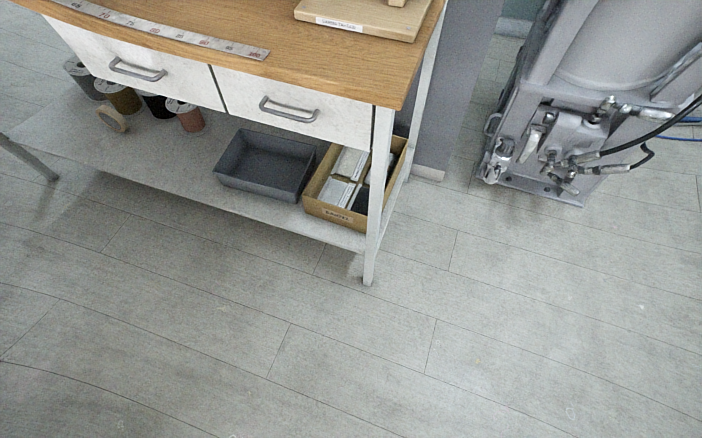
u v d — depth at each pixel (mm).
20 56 2077
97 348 1279
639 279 1382
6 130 1807
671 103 1142
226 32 692
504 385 1198
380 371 1224
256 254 1453
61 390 1221
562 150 1298
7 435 1179
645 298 1346
